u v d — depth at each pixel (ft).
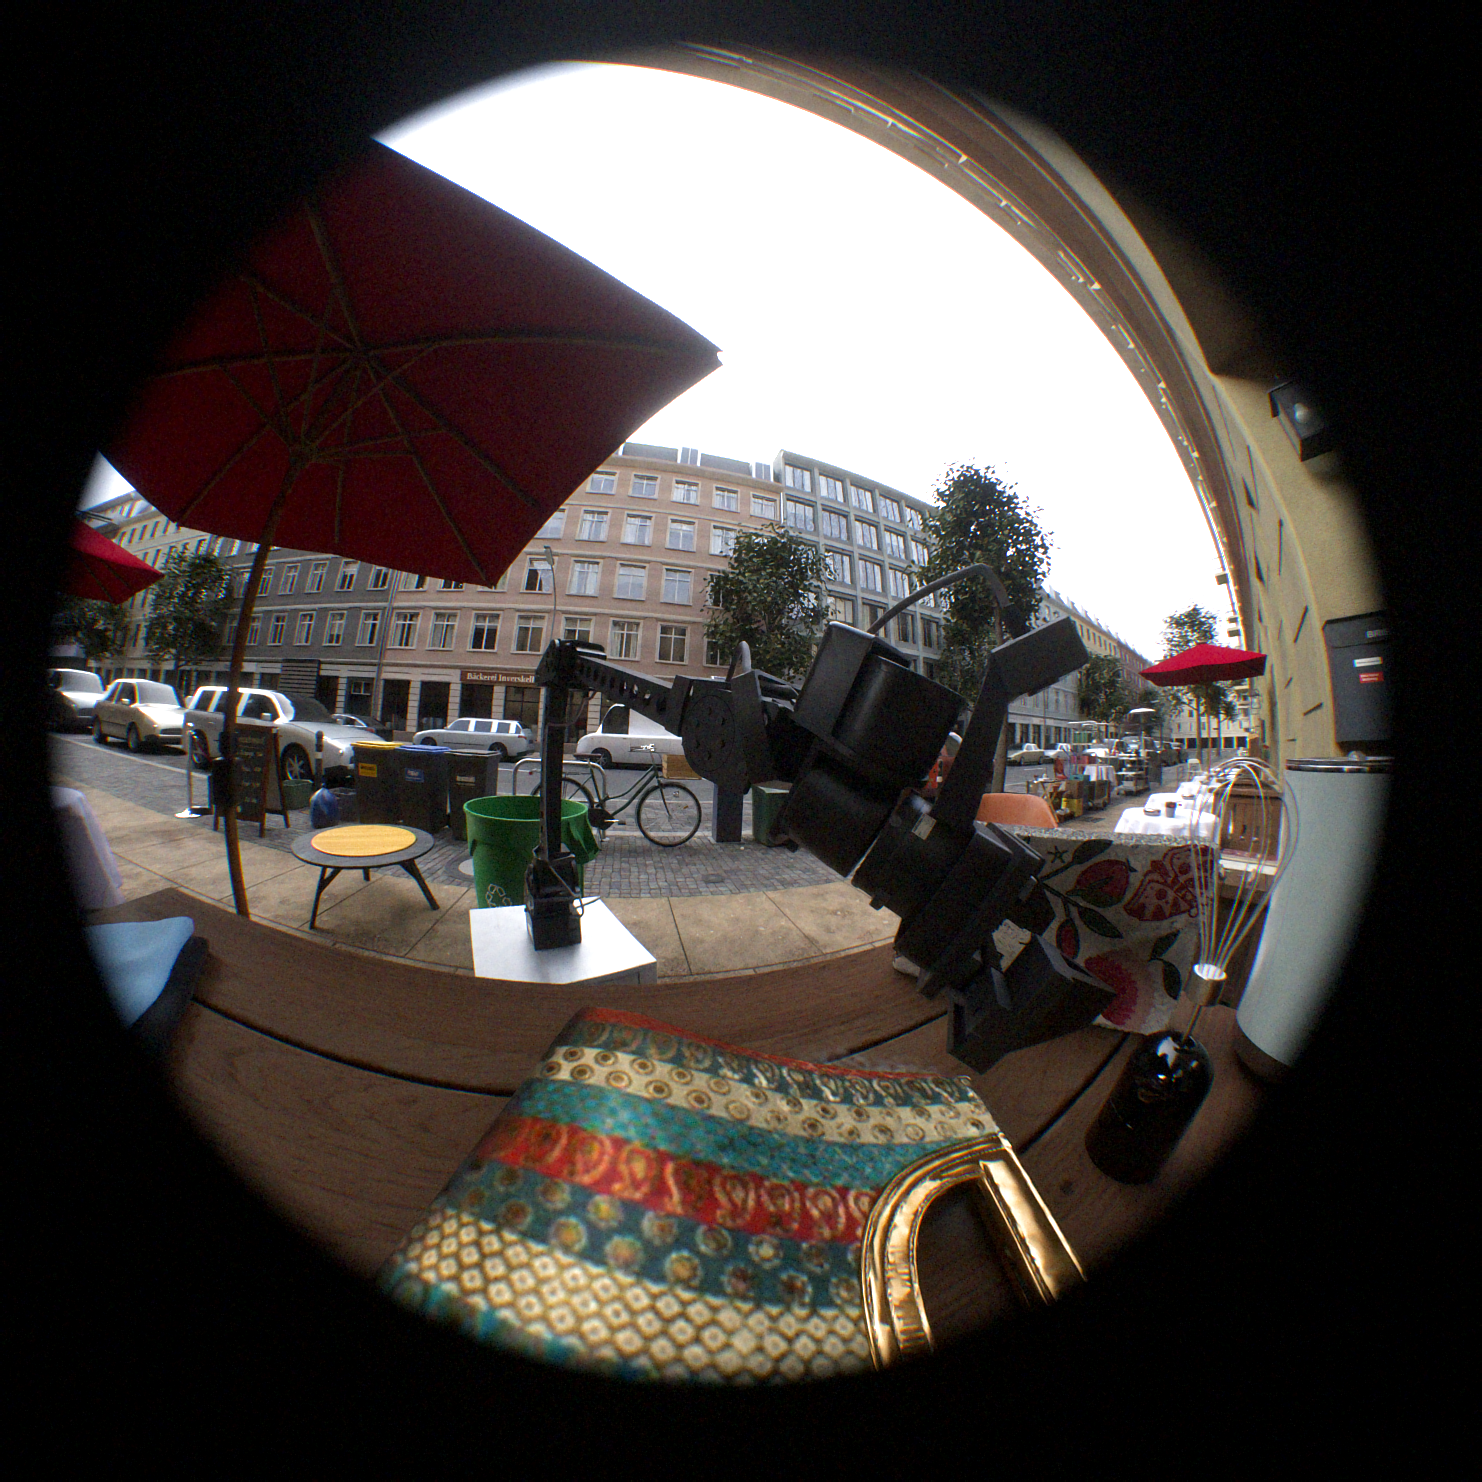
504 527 4.344
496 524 4.321
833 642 0.553
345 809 8.647
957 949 0.330
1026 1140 0.270
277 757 6.190
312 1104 0.203
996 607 15.763
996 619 16.361
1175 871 0.415
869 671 0.508
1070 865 0.626
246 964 0.384
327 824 7.430
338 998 0.477
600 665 1.355
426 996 0.629
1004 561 14.386
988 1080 0.442
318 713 13.608
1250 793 2.581
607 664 1.377
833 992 0.884
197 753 8.064
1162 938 0.405
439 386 2.372
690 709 0.800
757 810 13.229
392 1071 0.371
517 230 0.798
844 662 0.536
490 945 1.718
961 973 0.339
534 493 3.695
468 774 9.754
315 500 2.927
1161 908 0.420
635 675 1.136
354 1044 0.381
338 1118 0.211
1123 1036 0.393
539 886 1.791
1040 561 13.663
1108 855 0.556
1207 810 4.000
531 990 0.791
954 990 0.327
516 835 4.314
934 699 0.451
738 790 0.668
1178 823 3.246
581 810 5.855
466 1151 0.273
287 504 2.663
